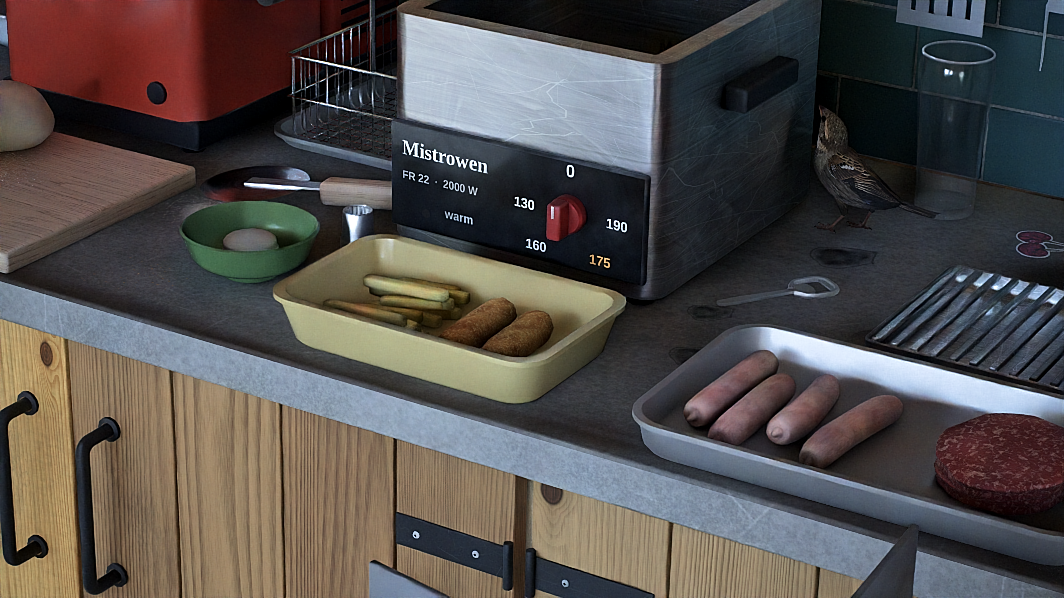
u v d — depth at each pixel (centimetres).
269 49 230.3
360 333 183.3
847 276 203.5
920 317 190.7
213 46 222.6
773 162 207.5
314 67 237.4
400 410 181.4
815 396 175.7
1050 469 164.5
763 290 200.4
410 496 187.3
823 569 169.1
